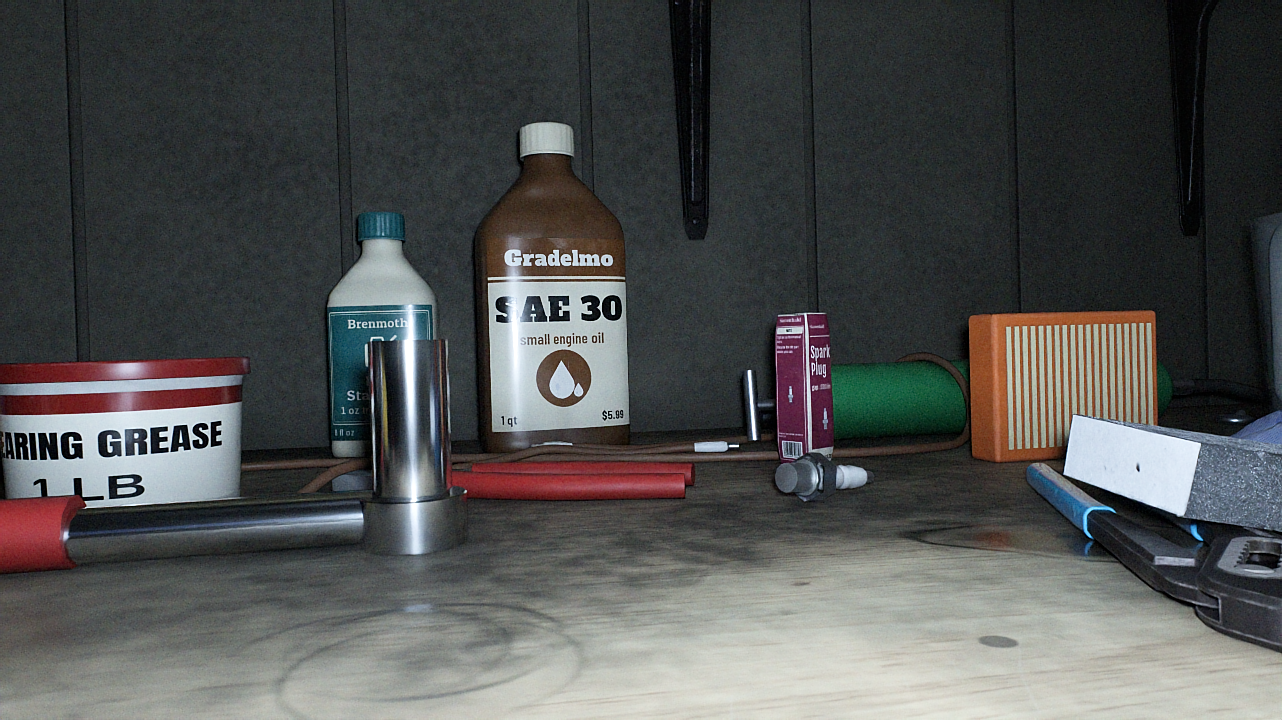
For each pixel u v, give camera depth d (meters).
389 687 0.198
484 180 0.748
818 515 0.378
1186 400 0.867
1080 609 0.240
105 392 0.398
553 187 0.612
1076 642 0.214
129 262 0.700
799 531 0.348
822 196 0.800
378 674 0.207
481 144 0.747
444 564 0.311
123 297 0.700
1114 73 0.851
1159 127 0.860
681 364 0.779
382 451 0.333
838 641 0.220
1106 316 0.531
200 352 0.710
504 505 0.425
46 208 0.690
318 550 0.339
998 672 0.197
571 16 0.760
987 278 0.829
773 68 0.791
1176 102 0.858
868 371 0.633
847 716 0.176
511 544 0.340
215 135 0.711
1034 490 0.423
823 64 0.800
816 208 0.800
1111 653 0.206
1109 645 0.212
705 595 0.263
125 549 0.317
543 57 0.756
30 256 0.688
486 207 0.748
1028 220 0.836
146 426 0.406
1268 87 0.881
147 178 0.702
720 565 0.298
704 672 0.202
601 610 0.251
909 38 0.814
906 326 0.815
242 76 0.714
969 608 0.243
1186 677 0.191
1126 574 0.273
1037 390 0.520
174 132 0.705
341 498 0.335
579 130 0.762
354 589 0.282
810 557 0.306
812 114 0.801
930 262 0.819
